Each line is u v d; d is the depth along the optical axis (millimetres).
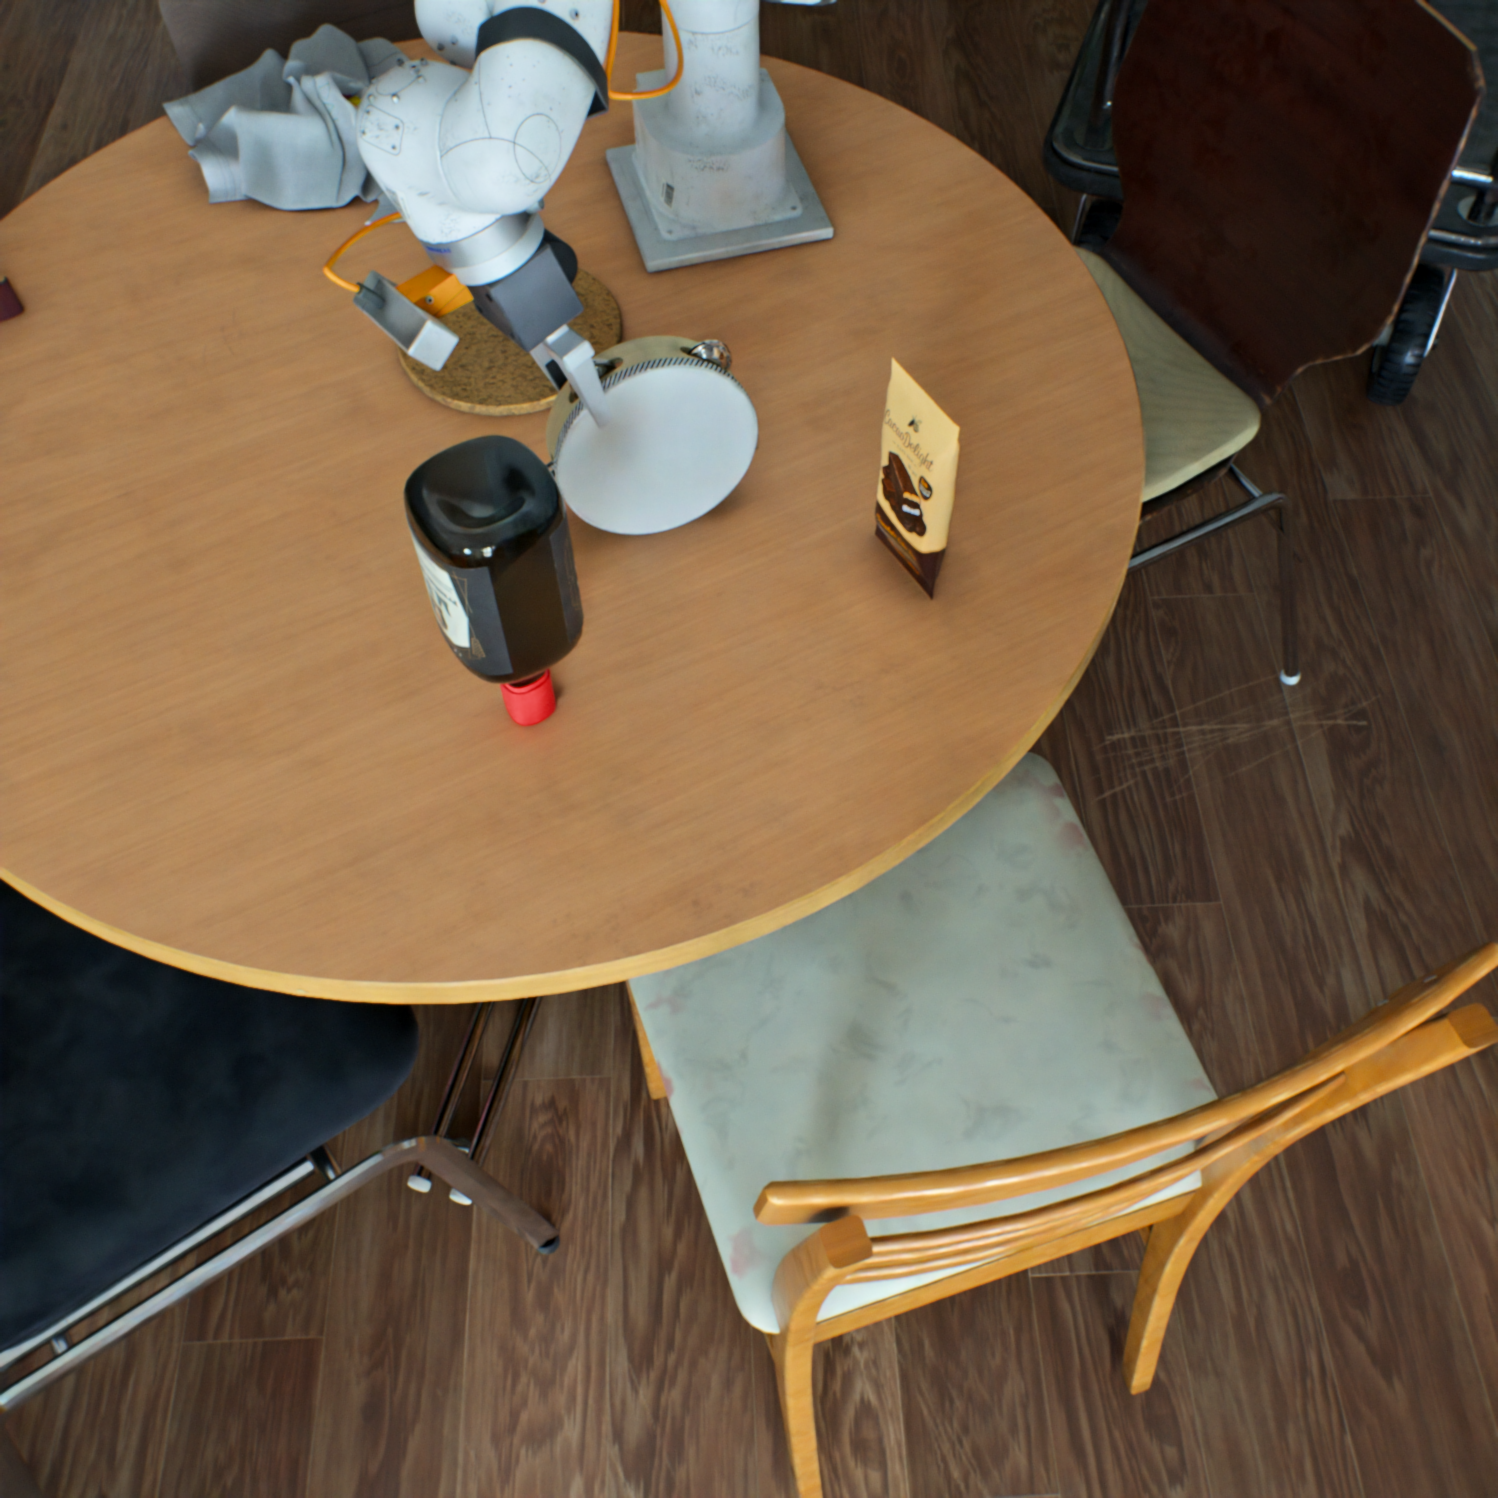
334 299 1335
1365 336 1529
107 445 1239
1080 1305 1565
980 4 2876
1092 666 2016
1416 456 2219
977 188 1410
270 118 1405
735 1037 1230
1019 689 1094
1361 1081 896
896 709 1086
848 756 1064
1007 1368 1532
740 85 1277
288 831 1035
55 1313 1142
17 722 1088
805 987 1250
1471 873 1838
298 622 1135
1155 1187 962
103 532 1187
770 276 1345
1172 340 1707
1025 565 1158
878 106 1481
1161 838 1870
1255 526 2148
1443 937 1791
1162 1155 1177
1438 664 2011
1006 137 2649
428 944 987
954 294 1329
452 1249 1604
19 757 1071
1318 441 2238
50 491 1212
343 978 974
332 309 1327
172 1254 1207
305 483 1213
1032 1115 1190
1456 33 1349
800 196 1389
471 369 1269
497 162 863
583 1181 1642
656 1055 1243
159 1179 1173
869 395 1261
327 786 1055
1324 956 1779
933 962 1260
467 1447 1498
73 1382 1535
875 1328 1555
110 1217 1159
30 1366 1544
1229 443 1604
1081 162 2142
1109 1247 1597
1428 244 2055
